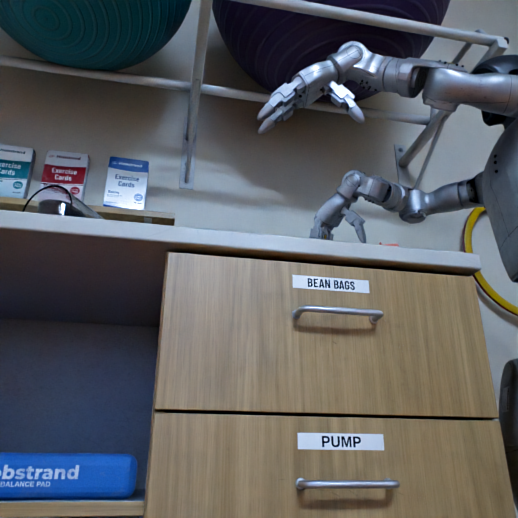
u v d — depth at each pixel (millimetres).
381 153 1608
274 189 1474
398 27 1124
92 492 688
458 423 761
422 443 738
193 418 687
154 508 636
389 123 1665
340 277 817
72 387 1130
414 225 1525
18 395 1101
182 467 660
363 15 1102
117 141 1430
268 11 1153
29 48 1202
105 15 1089
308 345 761
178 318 737
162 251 798
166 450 665
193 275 767
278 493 672
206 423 688
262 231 1411
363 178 1131
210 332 738
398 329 802
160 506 638
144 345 1198
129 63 1274
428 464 728
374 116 1407
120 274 893
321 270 815
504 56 1028
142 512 666
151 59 1568
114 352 1177
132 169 1356
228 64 1624
